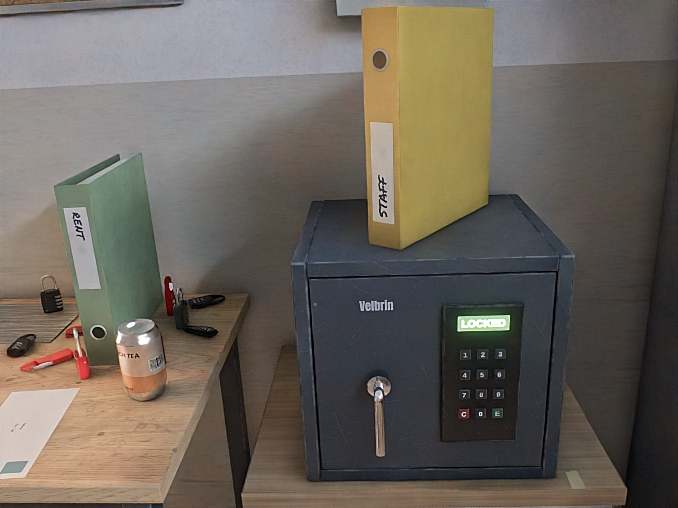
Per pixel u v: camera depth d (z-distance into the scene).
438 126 0.894
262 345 1.399
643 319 1.340
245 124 1.236
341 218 1.034
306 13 1.163
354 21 1.164
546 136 1.219
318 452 0.940
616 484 0.920
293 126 1.233
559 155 1.231
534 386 0.886
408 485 0.941
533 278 0.832
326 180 1.267
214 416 1.467
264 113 1.227
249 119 1.232
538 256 0.822
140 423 0.900
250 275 1.343
